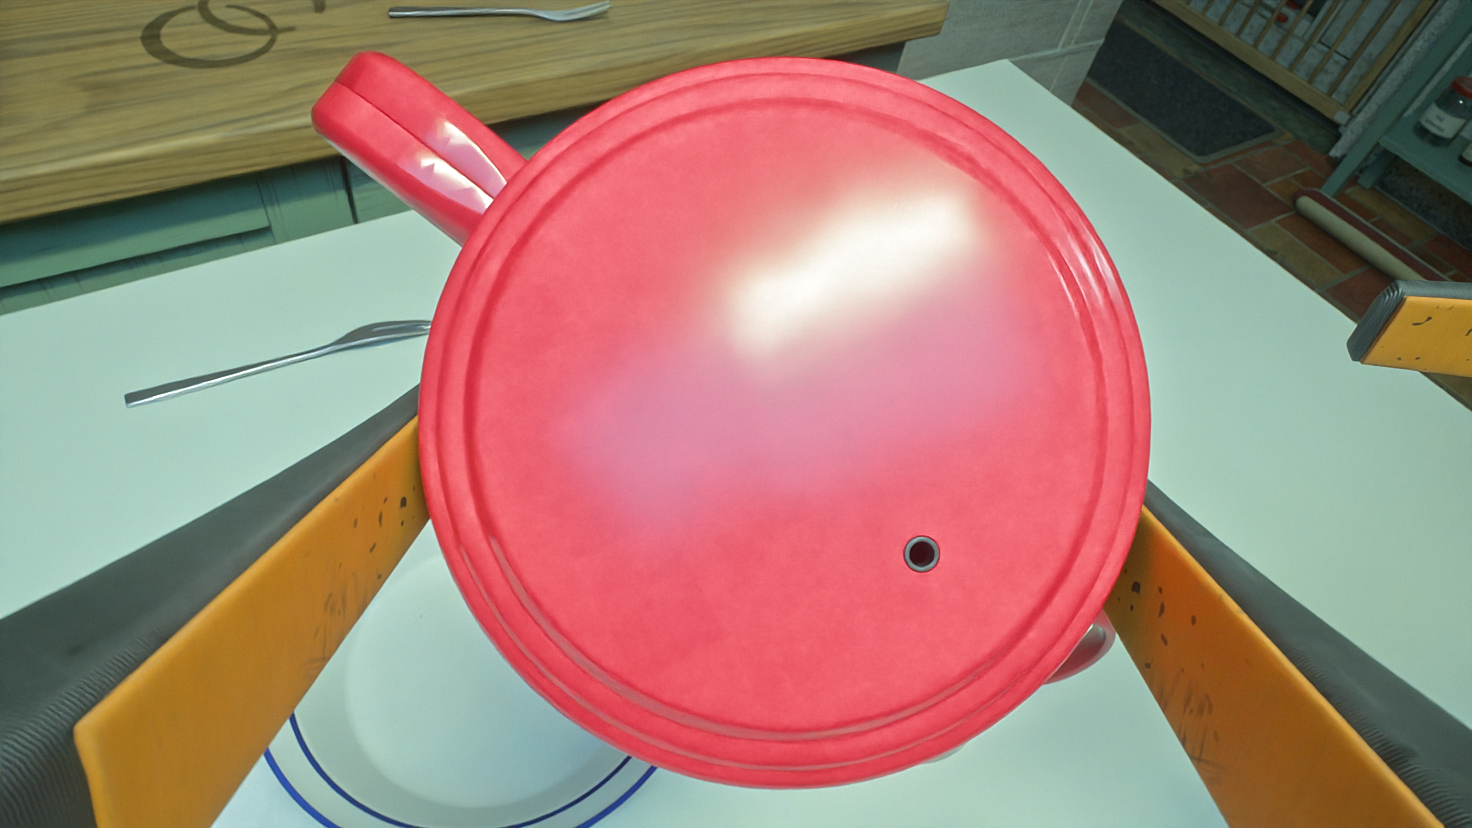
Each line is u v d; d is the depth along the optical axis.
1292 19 2.638
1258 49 2.666
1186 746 0.091
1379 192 2.461
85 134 0.531
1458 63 2.197
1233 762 0.082
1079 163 0.744
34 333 0.487
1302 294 0.676
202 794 0.068
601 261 0.098
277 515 0.081
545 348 0.098
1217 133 2.515
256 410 0.477
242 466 0.455
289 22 0.633
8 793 0.051
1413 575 0.523
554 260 0.099
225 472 0.451
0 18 0.588
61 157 0.516
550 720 0.387
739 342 0.096
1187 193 2.316
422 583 0.417
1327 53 2.507
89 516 0.427
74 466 0.441
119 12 0.611
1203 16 2.756
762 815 0.387
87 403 0.465
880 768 0.100
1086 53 1.908
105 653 0.060
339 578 0.089
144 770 0.061
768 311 0.096
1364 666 0.077
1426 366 0.152
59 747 0.055
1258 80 2.754
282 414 0.478
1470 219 2.321
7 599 0.397
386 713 0.379
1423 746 0.067
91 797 0.057
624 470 0.096
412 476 0.107
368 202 0.663
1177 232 0.703
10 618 0.063
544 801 0.352
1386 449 0.585
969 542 0.096
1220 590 0.089
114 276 0.610
